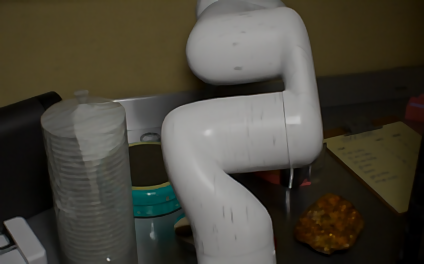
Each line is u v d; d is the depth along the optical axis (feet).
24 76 4.313
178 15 4.356
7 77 4.288
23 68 4.283
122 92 4.545
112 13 4.239
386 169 4.164
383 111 4.898
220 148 2.158
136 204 3.692
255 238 2.072
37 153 3.641
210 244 2.079
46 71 4.332
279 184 4.049
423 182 2.698
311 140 2.129
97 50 4.343
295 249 3.504
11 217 3.657
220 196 2.042
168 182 3.749
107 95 4.529
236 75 2.368
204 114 2.185
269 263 2.131
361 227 3.407
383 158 4.281
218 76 2.377
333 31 4.703
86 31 4.259
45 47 4.247
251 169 2.220
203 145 2.137
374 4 4.671
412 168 4.174
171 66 4.534
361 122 4.628
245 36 2.307
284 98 2.175
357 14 4.679
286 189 4.001
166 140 2.154
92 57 4.360
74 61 4.344
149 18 4.318
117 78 4.482
